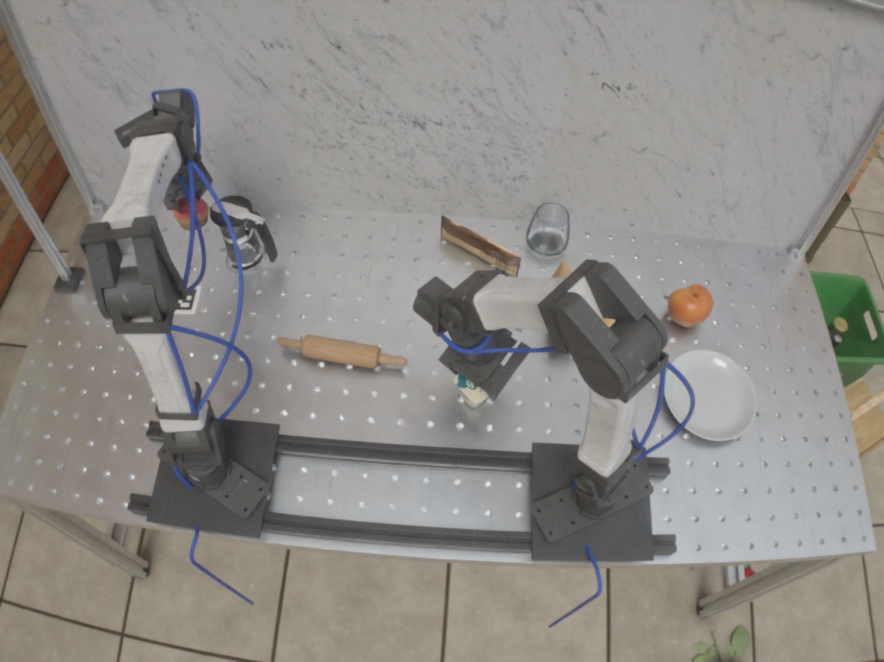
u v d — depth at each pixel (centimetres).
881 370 168.1
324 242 130.7
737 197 123.2
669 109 107.0
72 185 248.7
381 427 108.4
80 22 95.1
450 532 95.7
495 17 95.1
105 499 98.9
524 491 102.6
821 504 100.6
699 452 106.6
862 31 85.8
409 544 95.1
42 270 222.7
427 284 93.9
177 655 151.5
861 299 194.6
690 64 98.3
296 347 113.9
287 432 107.4
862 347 192.5
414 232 132.6
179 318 119.6
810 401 112.3
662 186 123.1
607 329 65.9
